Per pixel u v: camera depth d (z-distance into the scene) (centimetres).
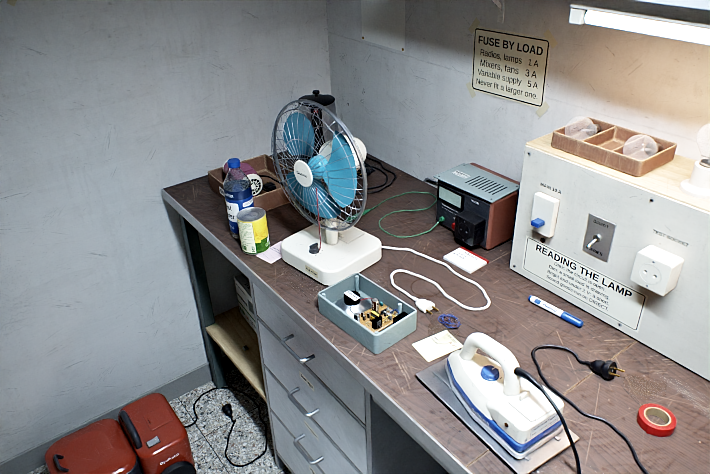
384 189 189.0
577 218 128.2
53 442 210.1
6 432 199.3
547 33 140.8
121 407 221.4
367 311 135.4
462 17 160.1
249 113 205.4
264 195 176.5
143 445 191.5
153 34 176.1
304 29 205.2
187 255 208.7
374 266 153.1
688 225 109.2
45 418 205.8
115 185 187.4
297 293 144.5
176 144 194.0
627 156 117.2
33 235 178.7
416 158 195.4
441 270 150.7
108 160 182.9
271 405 188.8
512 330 130.9
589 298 132.9
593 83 135.9
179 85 186.8
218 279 225.9
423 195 184.8
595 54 133.2
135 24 172.1
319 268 145.0
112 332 207.8
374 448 139.1
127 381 219.8
